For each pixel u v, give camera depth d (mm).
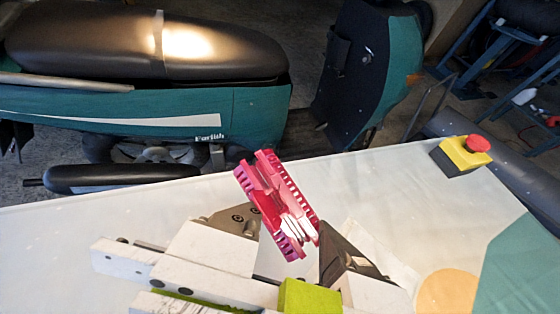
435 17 2130
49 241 243
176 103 561
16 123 631
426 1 2188
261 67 613
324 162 390
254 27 2389
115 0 1401
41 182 638
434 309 274
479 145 380
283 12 2820
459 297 289
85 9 511
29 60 419
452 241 340
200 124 633
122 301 223
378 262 293
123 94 506
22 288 215
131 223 270
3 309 204
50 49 422
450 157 412
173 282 83
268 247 283
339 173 381
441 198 389
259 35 700
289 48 2241
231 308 92
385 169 407
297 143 1094
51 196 963
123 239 100
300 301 87
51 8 483
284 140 1083
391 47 657
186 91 554
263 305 89
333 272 136
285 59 685
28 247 236
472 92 2328
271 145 948
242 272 98
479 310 284
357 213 338
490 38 2639
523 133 2072
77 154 1106
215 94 589
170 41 537
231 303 88
